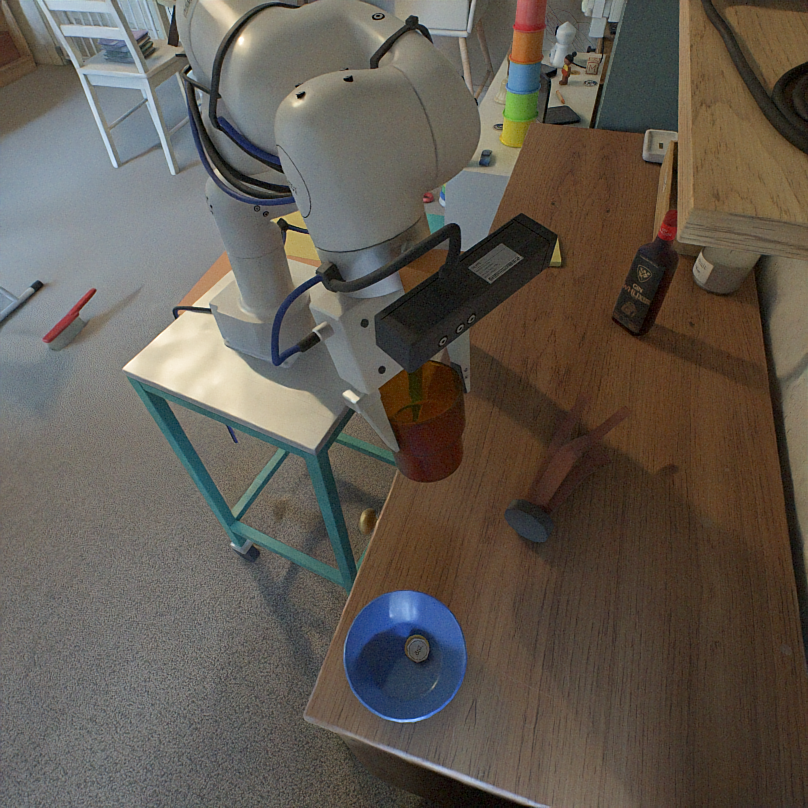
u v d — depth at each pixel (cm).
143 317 203.8
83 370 187.1
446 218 155.7
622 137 114.2
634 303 73.2
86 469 161.1
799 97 31.4
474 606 53.5
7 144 299.6
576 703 47.8
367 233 32.2
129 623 132.1
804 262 72.4
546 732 46.5
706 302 80.6
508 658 50.3
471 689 48.8
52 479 159.2
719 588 53.8
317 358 85.1
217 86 36.0
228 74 35.1
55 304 210.3
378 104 29.2
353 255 33.2
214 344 87.8
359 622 49.7
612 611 52.7
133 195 260.6
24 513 152.3
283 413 78.3
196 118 45.3
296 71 34.1
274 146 36.8
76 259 228.7
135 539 146.2
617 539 57.4
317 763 112.7
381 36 33.1
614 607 53.0
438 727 47.0
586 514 59.4
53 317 205.4
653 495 60.6
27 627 132.2
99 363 189.1
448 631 49.8
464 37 233.1
